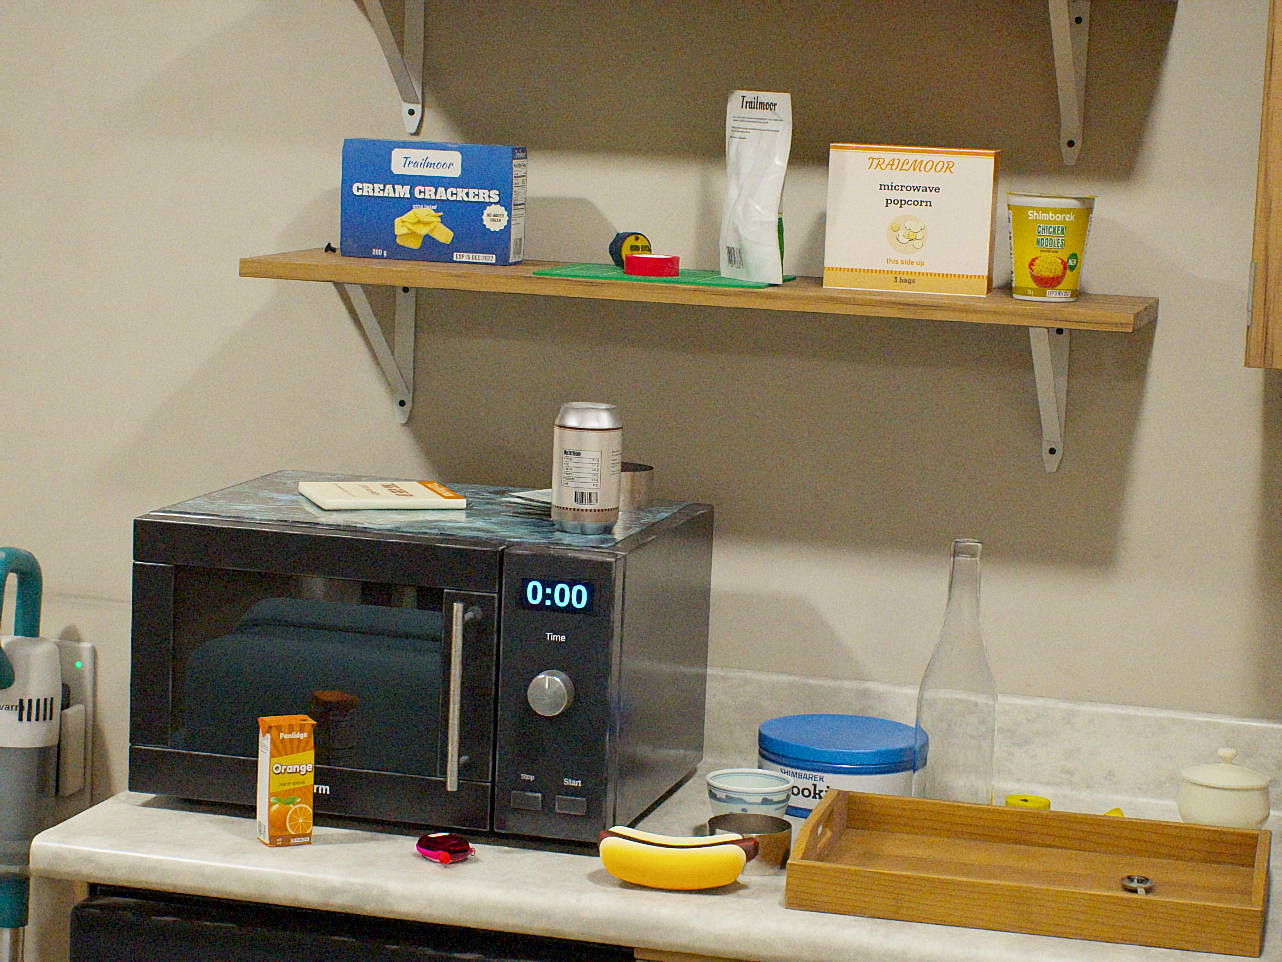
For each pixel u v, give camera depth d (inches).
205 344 135.58
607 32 129.06
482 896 109.15
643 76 128.89
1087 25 123.61
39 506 138.67
